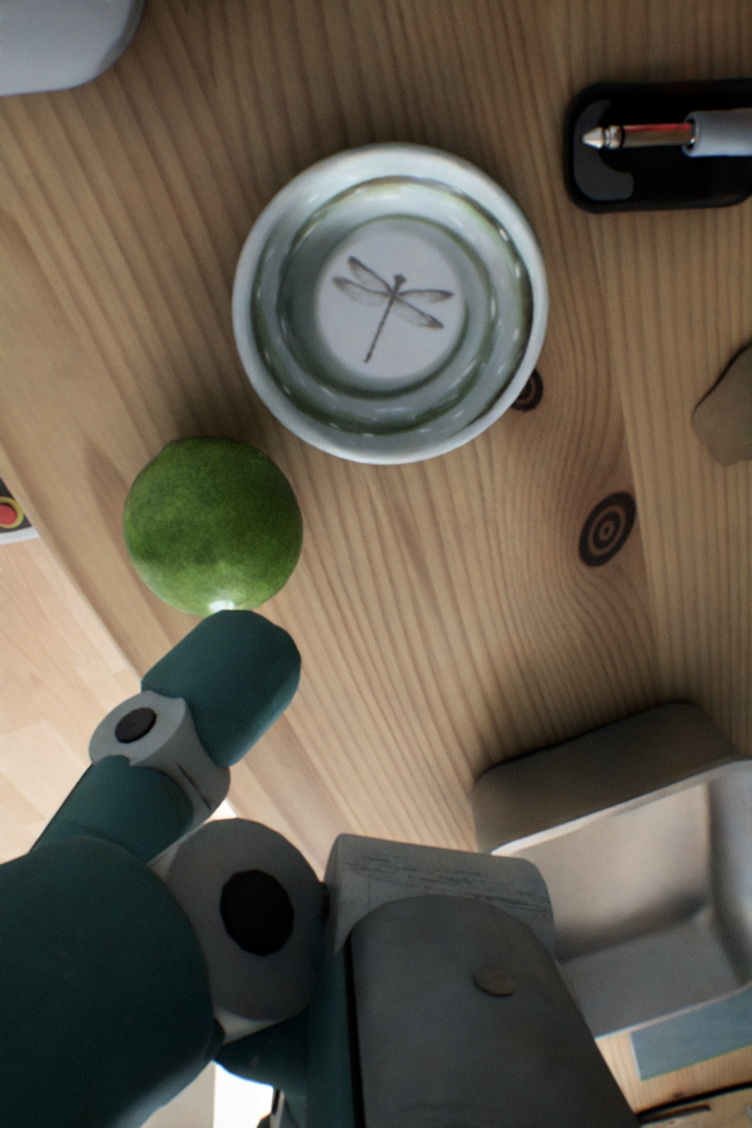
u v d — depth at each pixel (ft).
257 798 1.111
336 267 0.685
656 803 1.246
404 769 1.116
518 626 0.990
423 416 0.764
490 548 0.916
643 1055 1.906
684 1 0.610
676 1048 1.917
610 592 0.980
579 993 1.468
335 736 1.058
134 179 0.641
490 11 0.601
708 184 0.669
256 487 0.680
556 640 1.013
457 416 0.754
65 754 4.894
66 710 4.684
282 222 0.625
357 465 0.832
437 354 0.745
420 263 0.693
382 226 0.669
